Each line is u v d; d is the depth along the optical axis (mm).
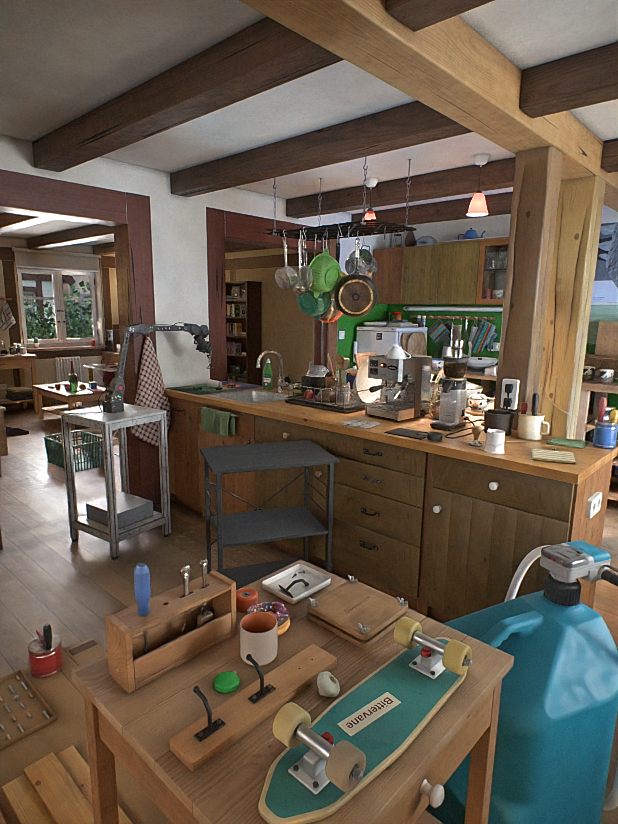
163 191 3688
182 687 1025
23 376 7607
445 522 2406
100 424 3000
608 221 4293
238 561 3147
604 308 4399
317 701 993
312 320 7451
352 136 2623
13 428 6119
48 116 2631
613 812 1596
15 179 3008
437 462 2391
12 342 7488
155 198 3652
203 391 3765
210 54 1907
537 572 2143
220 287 4164
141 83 2227
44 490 4310
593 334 4482
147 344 3717
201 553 3243
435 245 5002
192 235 3909
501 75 1938
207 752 854
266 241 4438
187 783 818
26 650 2307
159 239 3719
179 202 3791
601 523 2395
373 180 3768
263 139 2939
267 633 1073
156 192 3651
